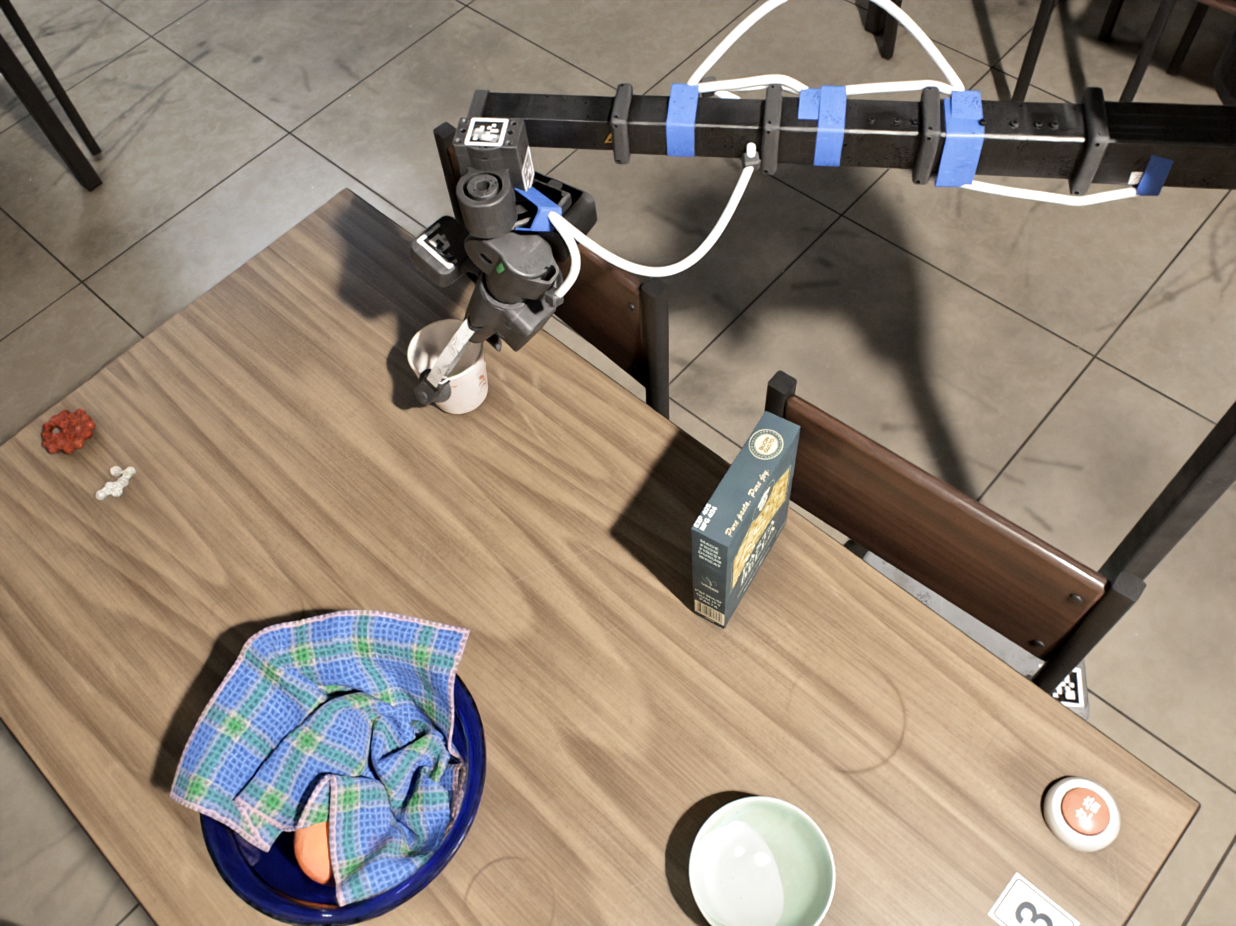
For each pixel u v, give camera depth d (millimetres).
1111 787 909
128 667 1037
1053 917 860
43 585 1092
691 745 955
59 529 1126
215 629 1051
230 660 1033
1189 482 1094
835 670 981
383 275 1279
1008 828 898
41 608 1078
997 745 935
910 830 903
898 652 986
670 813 926
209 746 857
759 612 1017
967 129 777
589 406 1156
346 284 1276
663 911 885
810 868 872
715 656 997
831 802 920
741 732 958
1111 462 1872
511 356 1200
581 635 1018
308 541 1095
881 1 799
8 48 2118
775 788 930
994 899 870
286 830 831
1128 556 1250
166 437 1178
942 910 869
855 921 870
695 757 949
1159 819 893
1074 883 872
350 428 1165
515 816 934
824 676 979
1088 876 874
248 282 1290
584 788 943
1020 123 777
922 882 881
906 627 998
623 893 895
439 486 1118
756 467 883
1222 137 751
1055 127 770
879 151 802
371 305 1256
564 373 1182
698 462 1109
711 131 811
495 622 1032
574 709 981
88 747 997
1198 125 759
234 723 871
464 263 920
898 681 971
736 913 865
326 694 915
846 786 926
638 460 1116
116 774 982
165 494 1139
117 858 942
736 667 990
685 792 934
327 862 828
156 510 1129
